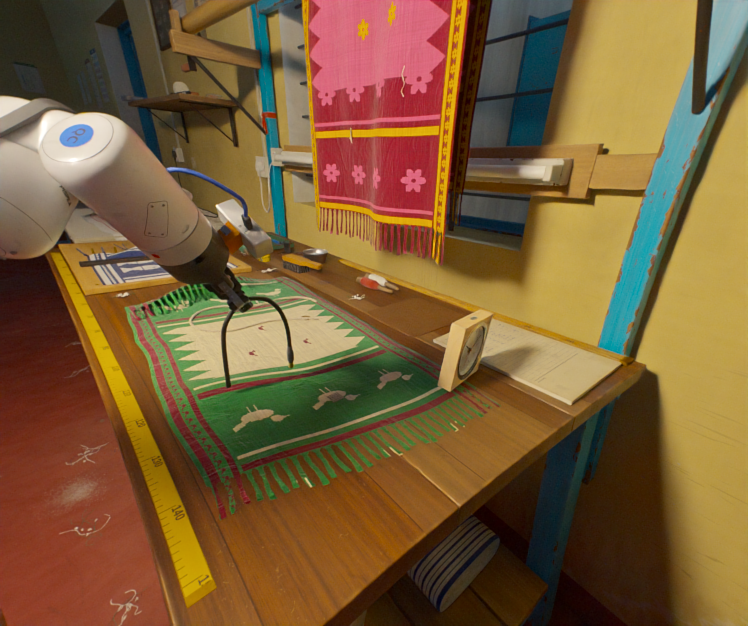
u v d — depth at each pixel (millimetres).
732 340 745
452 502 473
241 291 520
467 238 1154
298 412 622
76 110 5890
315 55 922
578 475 898
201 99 1907
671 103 736
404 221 824
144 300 1061
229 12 1251
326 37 895
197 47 1539
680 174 704
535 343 857
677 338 801
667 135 706
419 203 798
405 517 452
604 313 888
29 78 5564
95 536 1338
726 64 645
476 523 1056
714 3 645
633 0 752
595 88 814
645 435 889
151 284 1163
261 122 1889
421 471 515
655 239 747
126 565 1250
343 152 961
